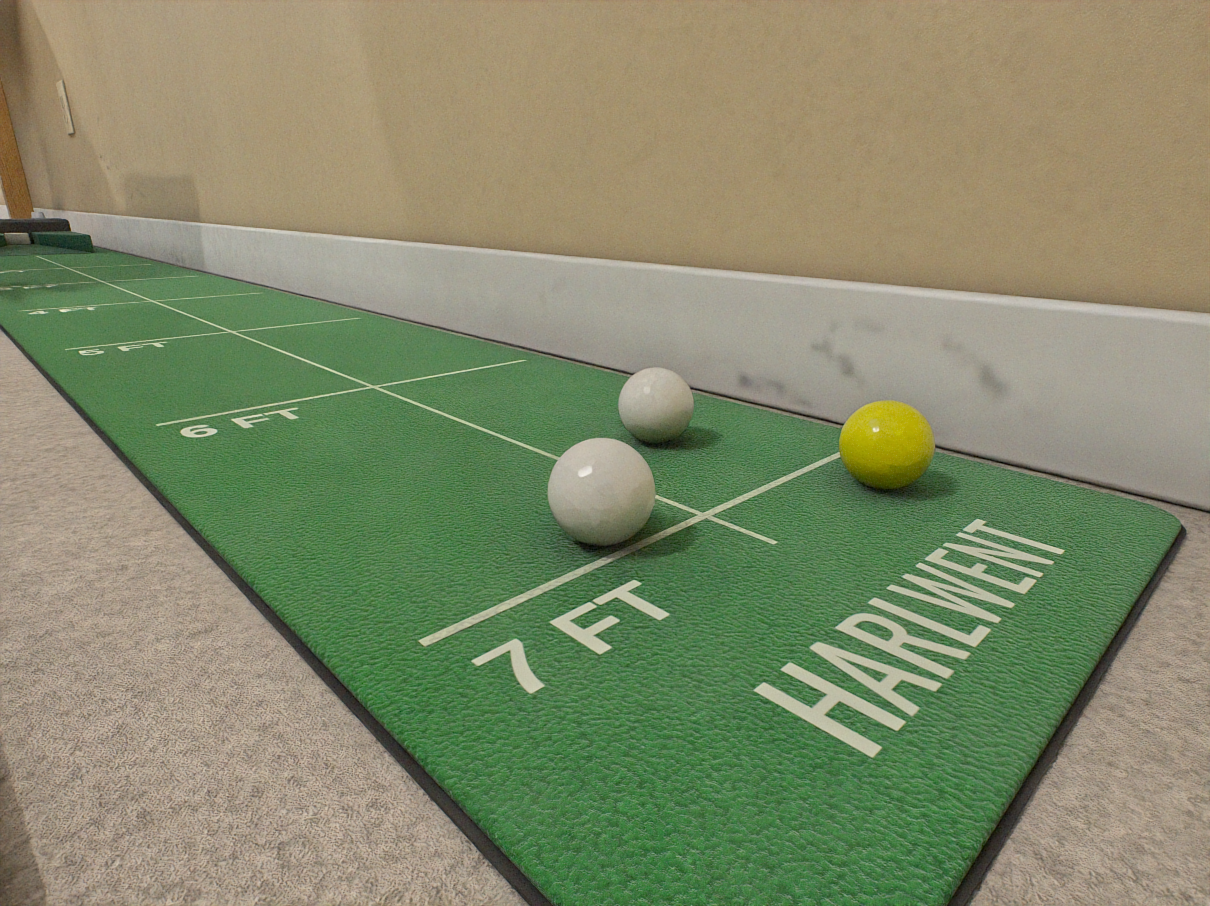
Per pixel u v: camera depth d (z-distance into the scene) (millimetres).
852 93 417
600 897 140
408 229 808
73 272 1266
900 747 179
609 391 511
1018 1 350
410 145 766
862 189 426
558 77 585
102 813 165
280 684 209
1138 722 197
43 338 680
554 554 275
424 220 780
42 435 424
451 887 148
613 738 181
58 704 200
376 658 212
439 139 725
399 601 242
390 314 856
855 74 414
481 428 425
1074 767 181
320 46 857
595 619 232
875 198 422
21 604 249
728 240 503
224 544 280
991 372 385
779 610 239
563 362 601
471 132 684
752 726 186
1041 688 201
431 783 172
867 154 419
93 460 385
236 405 467
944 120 385
